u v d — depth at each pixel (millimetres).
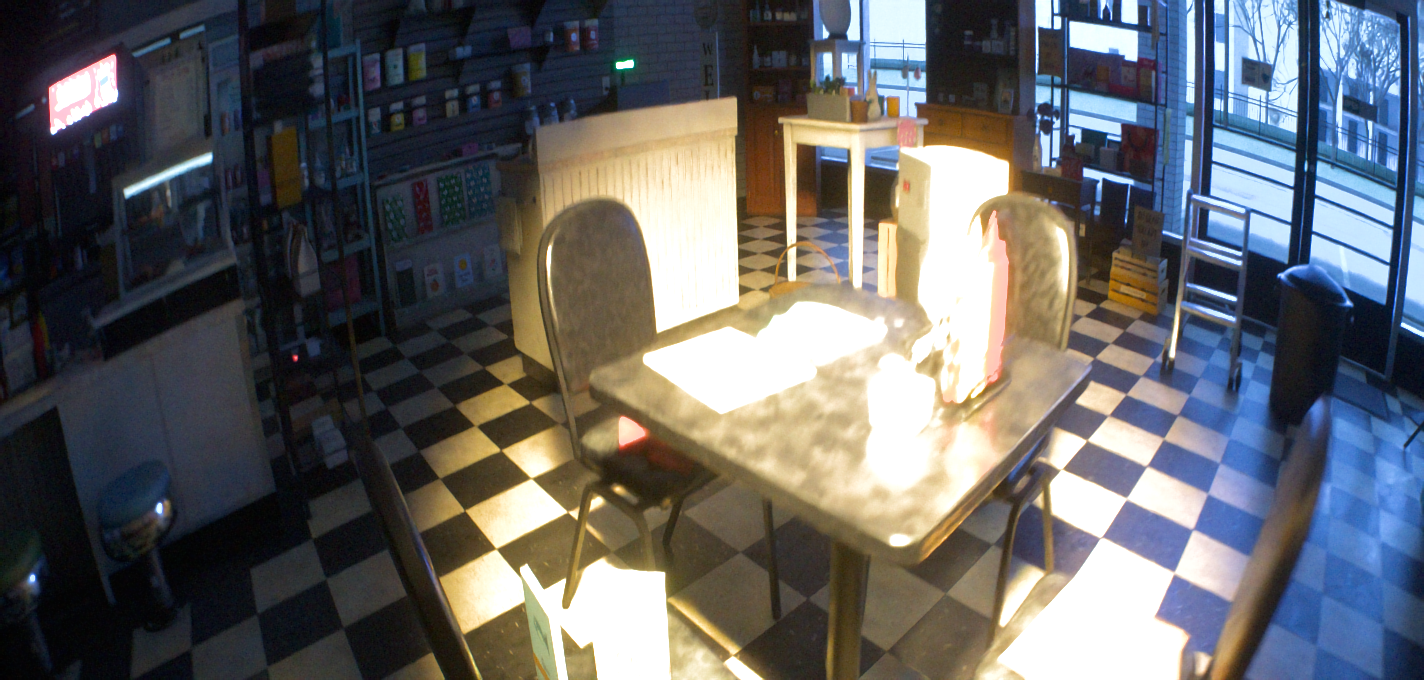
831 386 1292
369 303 4302
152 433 2045
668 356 1436
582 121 3180
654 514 2546
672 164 3612
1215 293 3622
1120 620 1171
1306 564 1988
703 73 5805
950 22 5140
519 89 4937
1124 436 2876
